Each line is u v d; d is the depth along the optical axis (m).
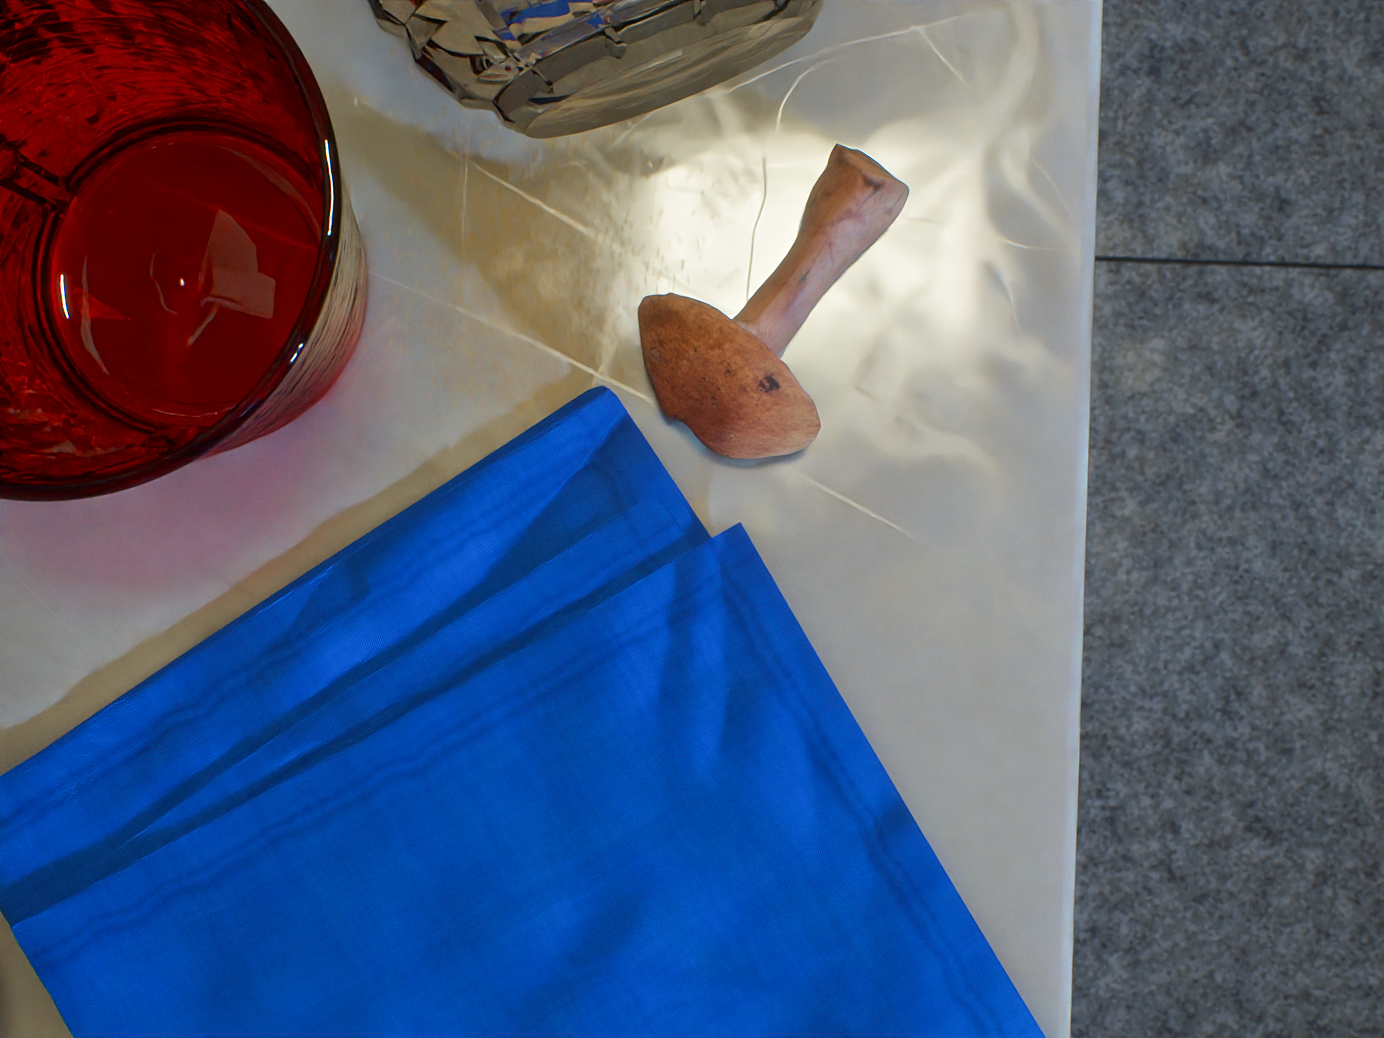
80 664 0.478
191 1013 0.472
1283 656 1.358
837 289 0.478
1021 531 0.478
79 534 0.478
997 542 0.478
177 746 0.475
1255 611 1.358
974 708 0.478
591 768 0.473
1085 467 0.479
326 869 0.473
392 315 0.478
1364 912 1.358
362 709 0.474
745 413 0.451
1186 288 1.358
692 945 0.473
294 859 0.473
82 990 0.468
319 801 0.473
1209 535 1.358
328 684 0.475
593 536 0.474
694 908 0.473
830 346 0.478
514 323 0.478
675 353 0.453
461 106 0.478
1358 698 1.358
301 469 0.478
